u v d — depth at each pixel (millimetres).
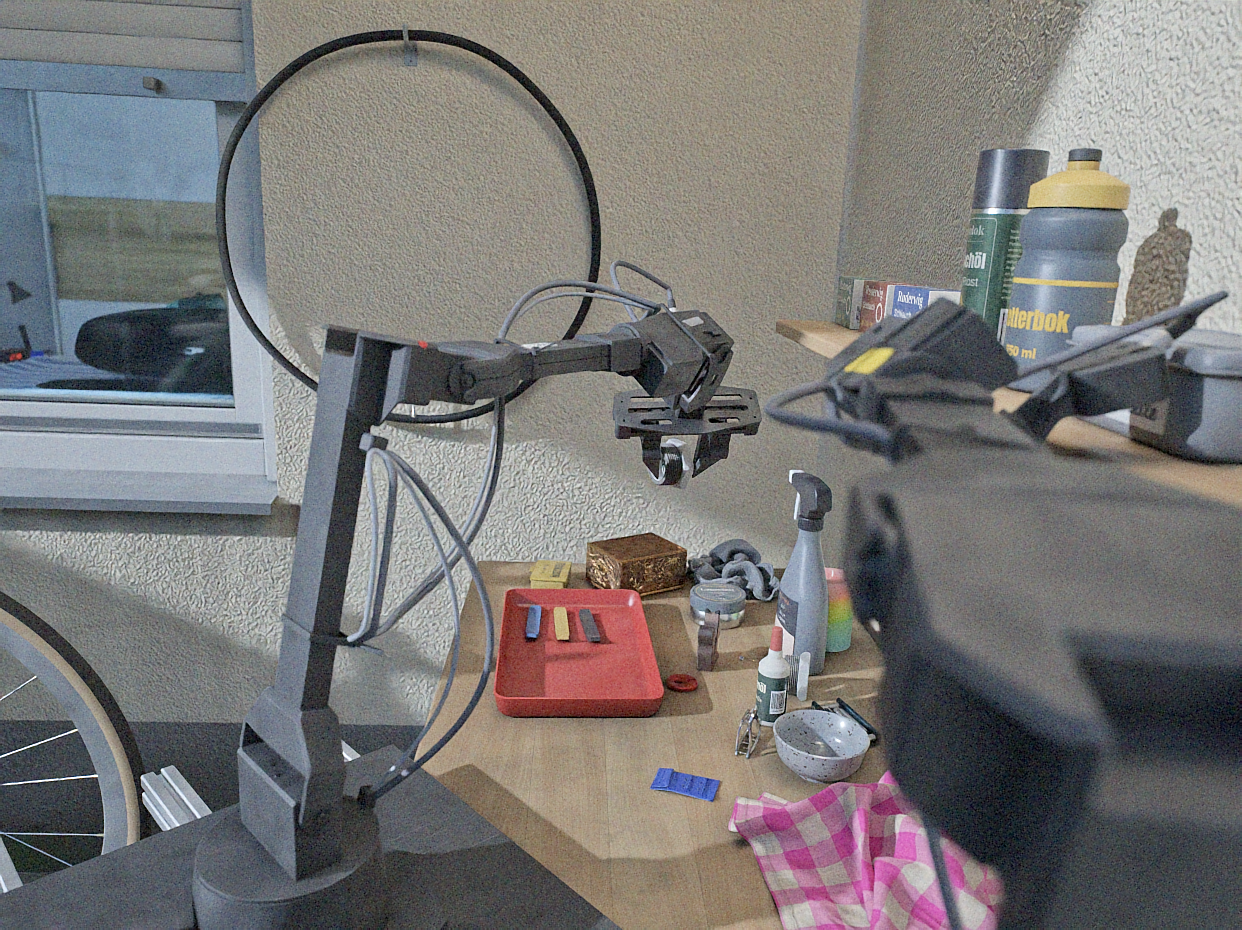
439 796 858
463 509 1770
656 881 812
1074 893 169
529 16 1563
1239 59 665
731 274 1681
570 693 1130
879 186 1452
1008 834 187
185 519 1754
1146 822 159
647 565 1436
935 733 181
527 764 981
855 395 466
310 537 626
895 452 309
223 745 1872
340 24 1555
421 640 1833
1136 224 780
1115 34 821
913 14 1327
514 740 1026
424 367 603
